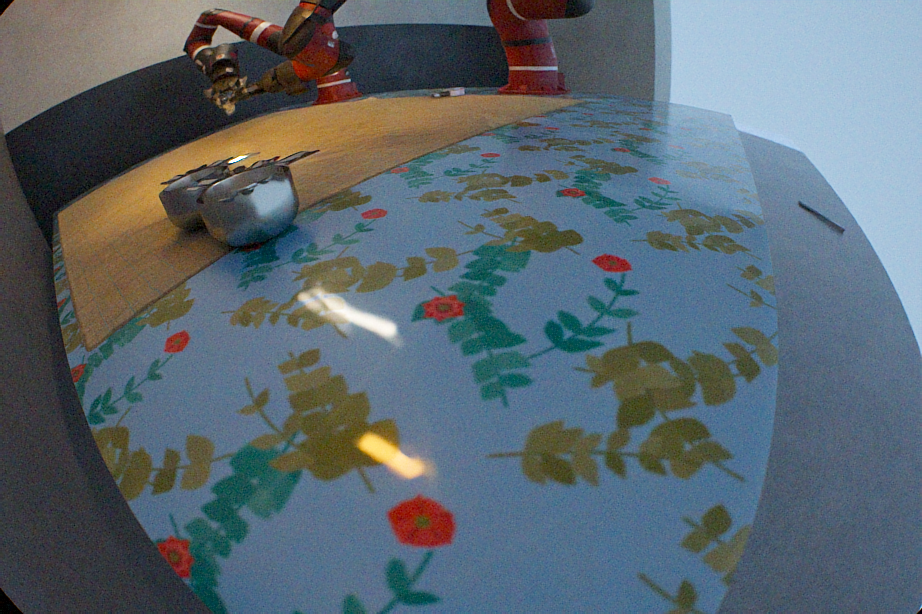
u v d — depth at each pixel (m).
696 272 0.211
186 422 0.143
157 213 0.413
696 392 0.142
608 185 0.326
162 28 0.955
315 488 0.120
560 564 0.093
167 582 0.203
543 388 0.154
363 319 0.197
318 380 0.164
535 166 0.376
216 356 0.179
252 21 0.894
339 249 0.260
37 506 0.120
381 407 0.151
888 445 0.644
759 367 0.147
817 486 0.647
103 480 0.289
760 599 0.447
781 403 0.903
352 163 0.439
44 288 0.611
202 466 0.124
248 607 0.076
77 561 0.112
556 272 0.219
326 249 0.262
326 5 0.499
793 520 0.595
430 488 0.120
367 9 1.830
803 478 0.684
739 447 0.117
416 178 0.367
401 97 1.076
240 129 1.079
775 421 0.858
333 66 0.671
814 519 0.571
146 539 0.256
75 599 0.070
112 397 0.153
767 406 0.129
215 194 0.265
